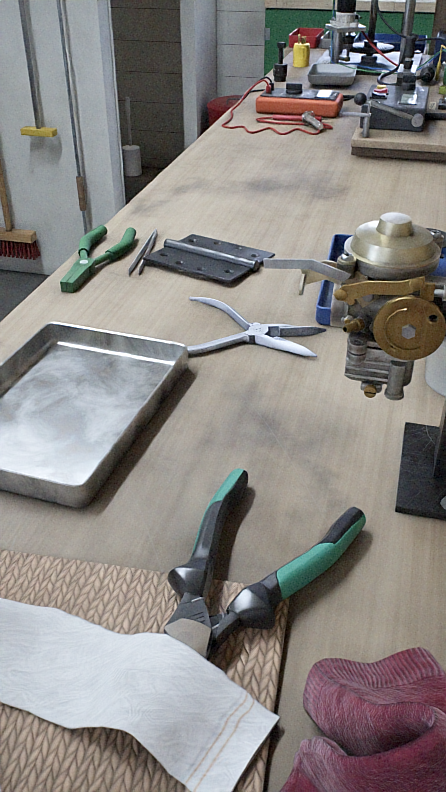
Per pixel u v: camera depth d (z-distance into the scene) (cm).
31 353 66.6
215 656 40.7
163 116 390.3
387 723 30.6
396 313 44.4
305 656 41.1
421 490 51.5
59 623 42.2
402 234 44.2
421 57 183.3
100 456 55.4
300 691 39.3
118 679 36.4
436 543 48.2
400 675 37.2
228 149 121.7
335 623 43.0
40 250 289.0
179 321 73.2
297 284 79.9
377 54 185.7
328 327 72.0
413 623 43.0
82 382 63.7
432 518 50.1
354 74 157.1
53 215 279.1
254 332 69.3
